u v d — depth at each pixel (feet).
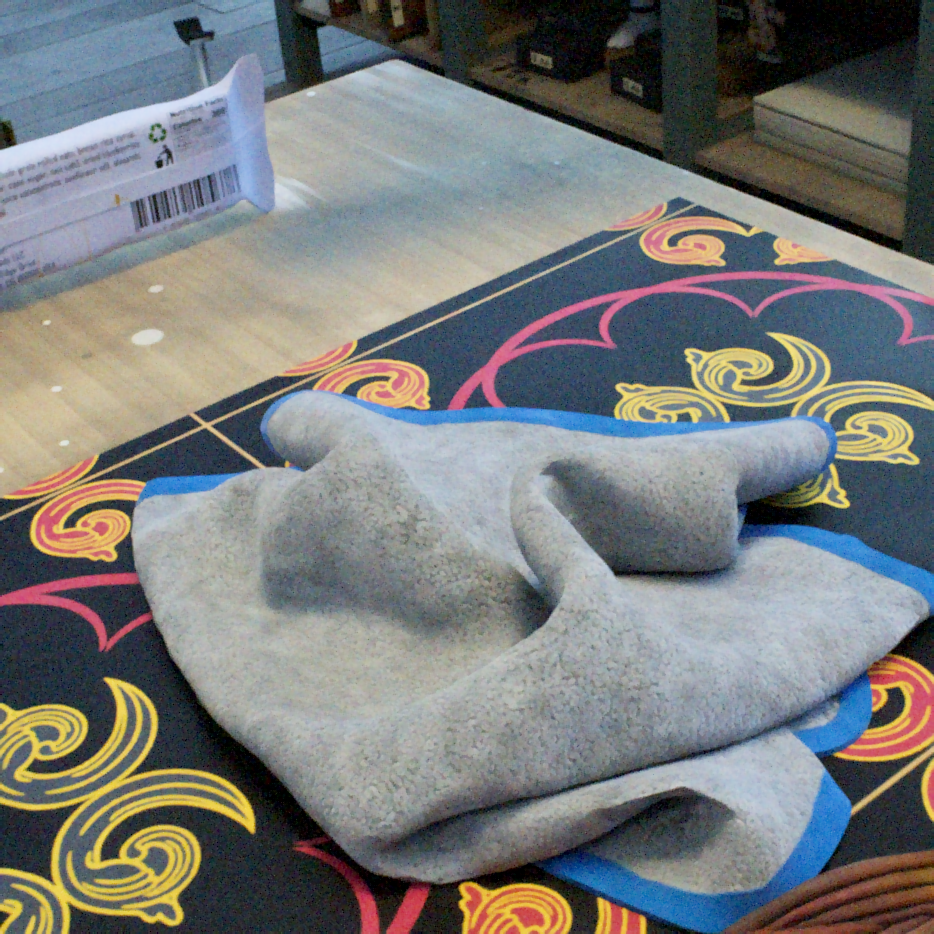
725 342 1.677
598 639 1.078
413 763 1.061
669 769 1.075
